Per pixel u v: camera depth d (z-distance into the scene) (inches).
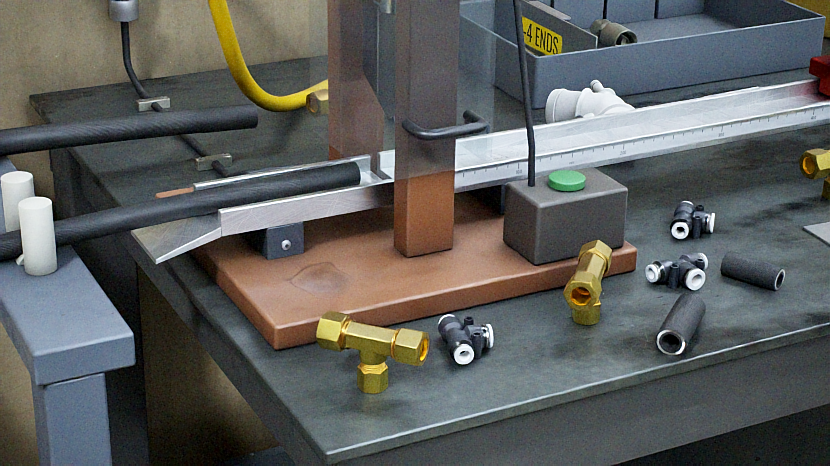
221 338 45.17
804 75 63.01
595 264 41.83
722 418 42.70
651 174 52.62
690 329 40.87
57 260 41.35
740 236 47.92
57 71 59.96
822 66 53.87
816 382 43.99
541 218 43.17
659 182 51.95
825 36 67.91
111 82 61.18
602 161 48.28
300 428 37.28
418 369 39.74
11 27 58.44
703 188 51.53
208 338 46.39
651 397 41.06
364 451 36.48
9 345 63.52
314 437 36.62
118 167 52.35
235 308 42.76
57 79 60.08
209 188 43.56
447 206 44.06
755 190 51.44
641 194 50.95
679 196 50.84
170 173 51.93
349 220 46.60
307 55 64.84
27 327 37.78
